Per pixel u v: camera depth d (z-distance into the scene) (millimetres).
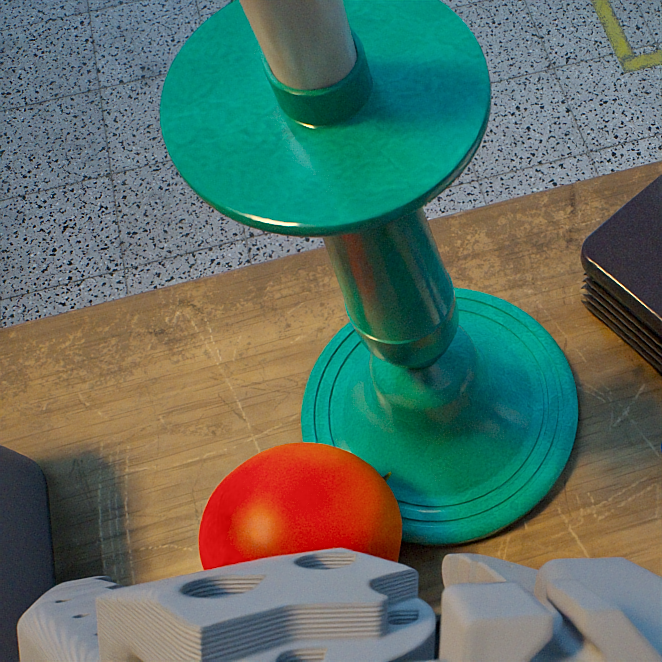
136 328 201
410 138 73
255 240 1254
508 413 173
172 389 195
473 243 210
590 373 195
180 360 198
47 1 1454
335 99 70
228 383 195
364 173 71
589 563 54
